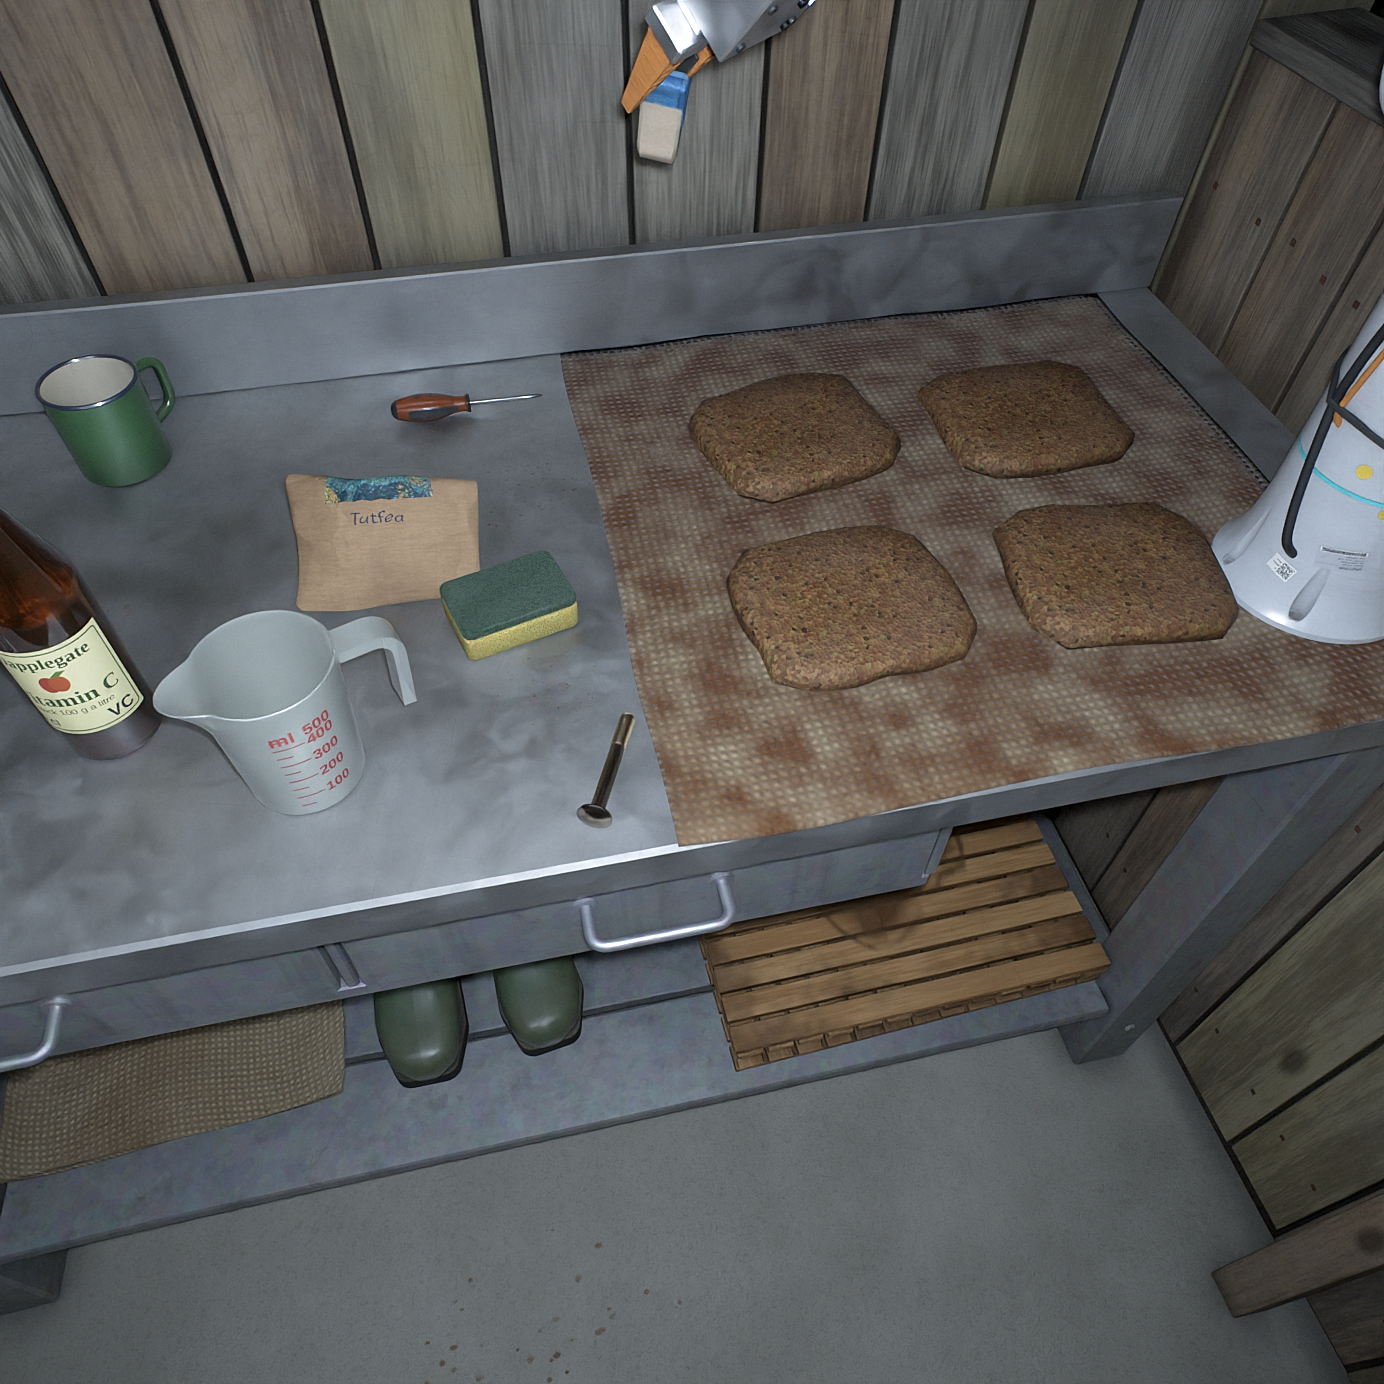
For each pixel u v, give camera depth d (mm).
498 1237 1309
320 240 968
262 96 869
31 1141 1205
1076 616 799
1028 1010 1313
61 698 679
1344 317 955
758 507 914
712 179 1000
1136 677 787
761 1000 1260
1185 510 914
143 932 652
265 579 857
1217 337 1118
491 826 702
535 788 722
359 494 799
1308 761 907
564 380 1041
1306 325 997
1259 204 1032
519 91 905
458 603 794
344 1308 1259
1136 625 794
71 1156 1193
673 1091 1248
